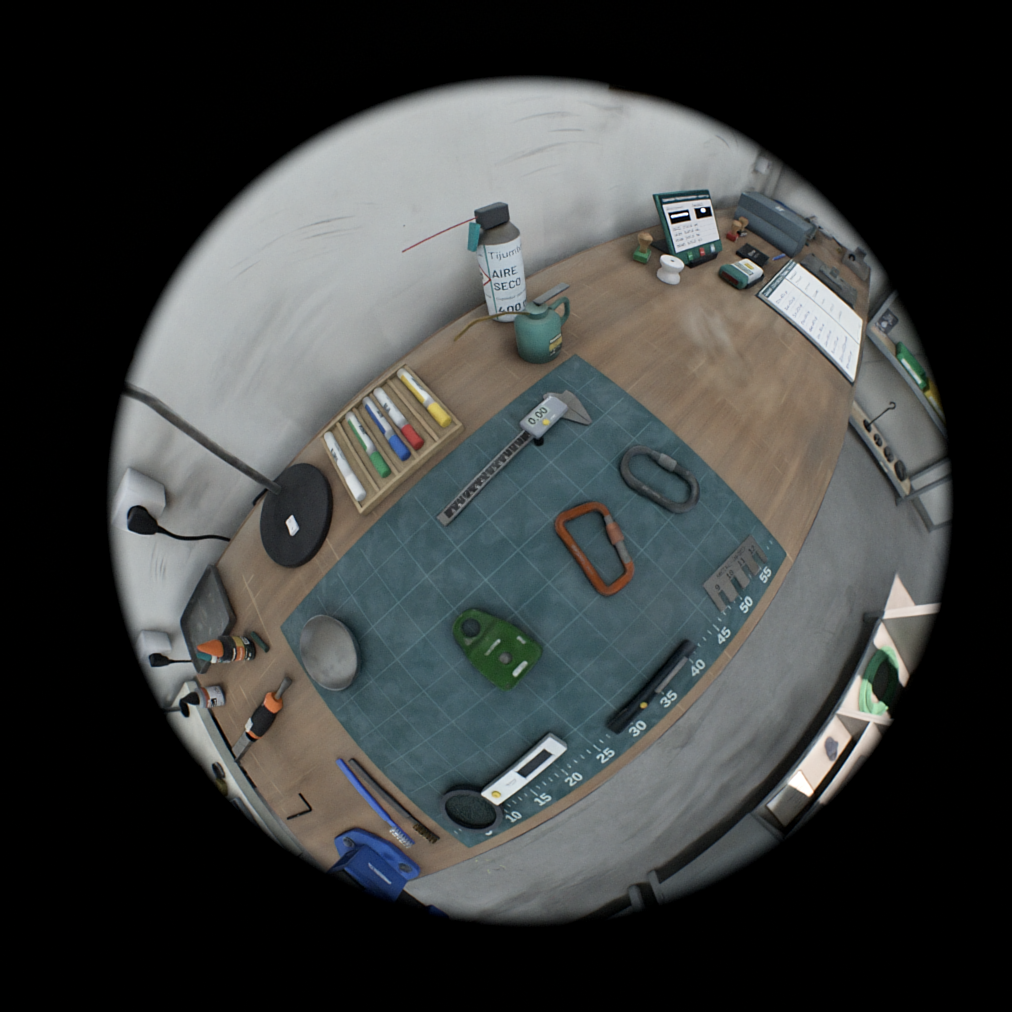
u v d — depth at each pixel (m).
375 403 0.459
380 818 0.280
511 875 0.804
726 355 0.469
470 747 0.321
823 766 0.707
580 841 0.873
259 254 0.203
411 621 0.373
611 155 0.377
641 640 0.351
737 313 0.505
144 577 0.273
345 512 0.423
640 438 0.425
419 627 0.370
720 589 0.357
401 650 0.362
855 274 0.633
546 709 0.333
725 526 0.383
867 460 1.305
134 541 0.236
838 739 0.739
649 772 0.977
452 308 0.520
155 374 0.177
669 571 0.373
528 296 0.526
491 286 0.430
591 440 0.428
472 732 0.327
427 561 0.394
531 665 0.332
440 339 0.505
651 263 0.556
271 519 0.404
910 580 1.031
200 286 0.167
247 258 0.194
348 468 0.421
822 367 0.463
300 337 0.342
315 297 0.314
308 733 0.323
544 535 0.395
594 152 0.357
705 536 0.381
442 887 0.763
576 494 0.408
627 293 0.520
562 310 0.509
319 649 0.361
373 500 0.409
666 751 1.003
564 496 0.408
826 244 0.702
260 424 0.379
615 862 0.804
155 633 0.320
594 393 0.449
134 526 0.197
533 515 0.403
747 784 0.874
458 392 0.467
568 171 0.380
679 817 0.867
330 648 0.361
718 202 0.702
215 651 0.278
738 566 0.363
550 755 0.299
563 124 0.276
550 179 0.381
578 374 0.460
